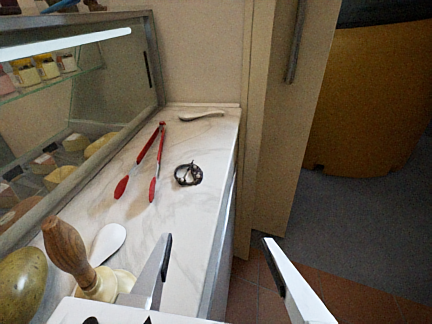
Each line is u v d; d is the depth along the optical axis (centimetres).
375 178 130.1
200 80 65.2
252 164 71.4
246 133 66.5
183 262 24.6
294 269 9.9
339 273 89.9
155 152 47.0
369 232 102.5
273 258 10.8
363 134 118.3
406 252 92.4
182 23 58.9
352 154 126.1
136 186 38.0
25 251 23.4
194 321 6.4
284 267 10.1
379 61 99.7
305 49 62.7
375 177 130.7
